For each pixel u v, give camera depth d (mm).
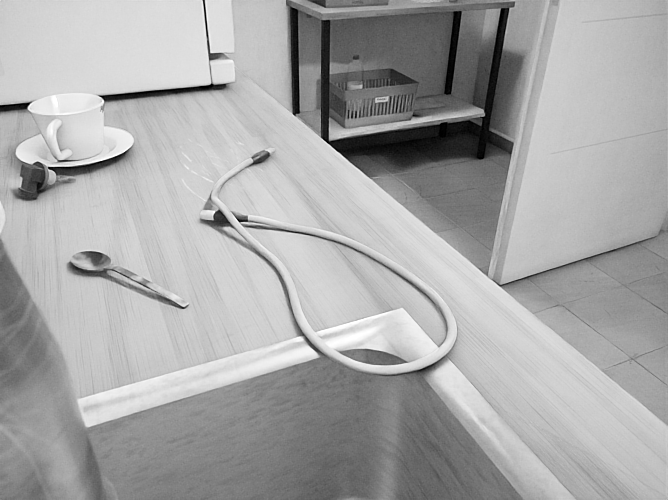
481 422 362
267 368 401
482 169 2969
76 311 457
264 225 583
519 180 1839
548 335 440
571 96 1742
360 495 489
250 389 397
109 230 569
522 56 2938
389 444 451
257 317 453
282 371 402
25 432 70
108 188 651
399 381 421
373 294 483
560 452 346
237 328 441
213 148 762
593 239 2177
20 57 838
